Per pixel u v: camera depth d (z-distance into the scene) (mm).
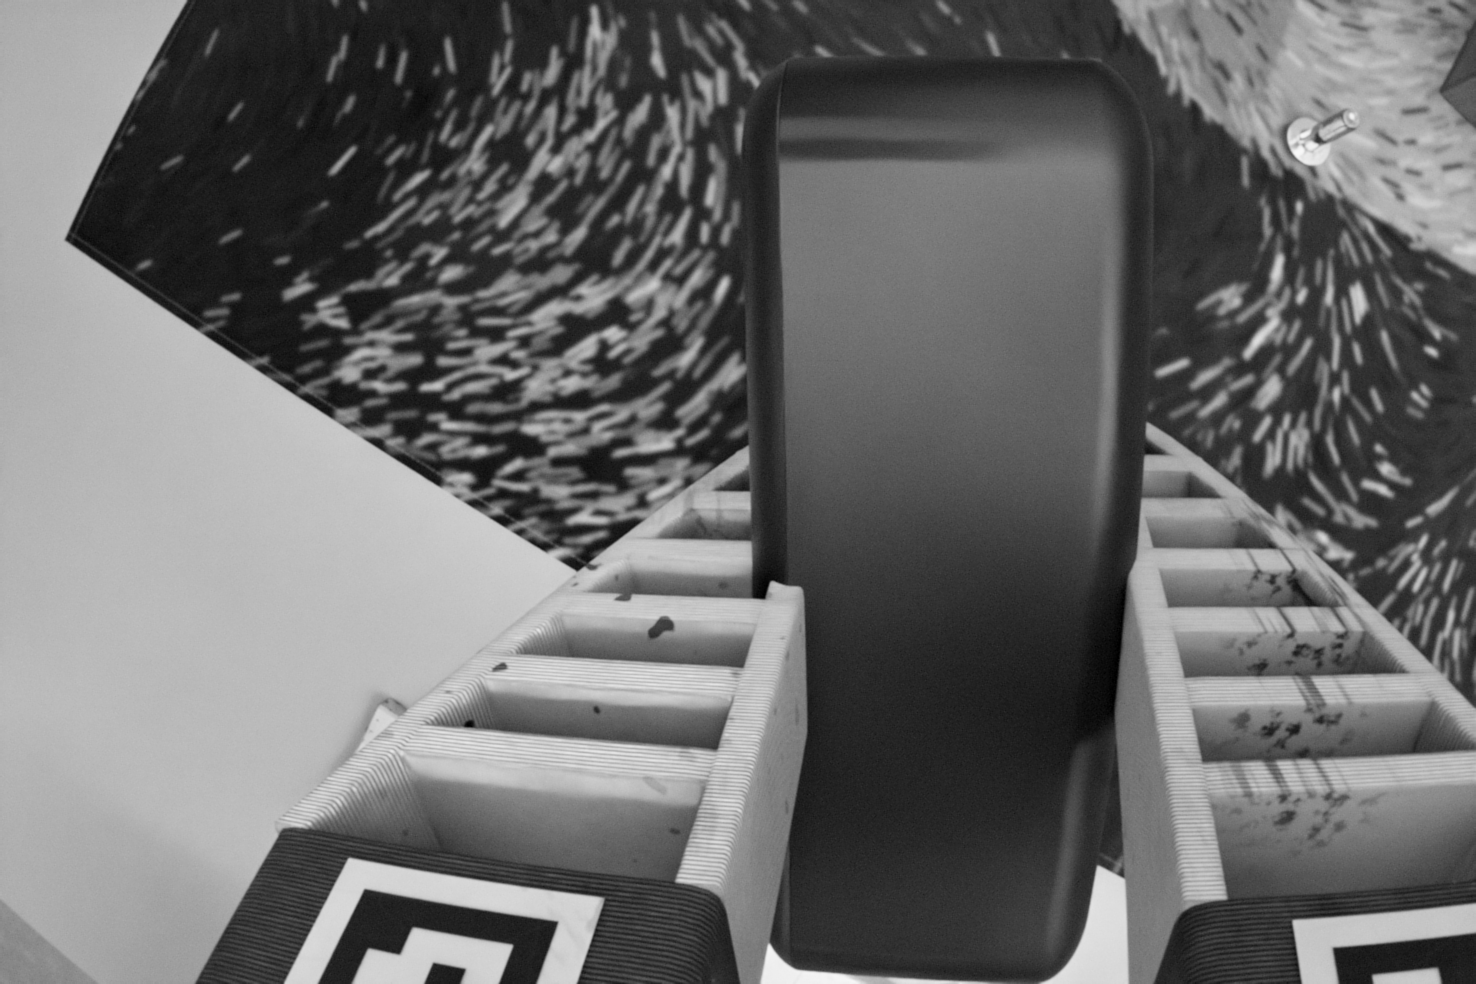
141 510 485
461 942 60
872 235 84
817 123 82
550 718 86
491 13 453
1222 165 436
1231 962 54
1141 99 437
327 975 58
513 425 467
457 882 64
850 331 86
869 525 90
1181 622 83
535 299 462
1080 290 82
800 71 85
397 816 78
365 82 459
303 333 470
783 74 85
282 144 464
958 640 92
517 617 475
